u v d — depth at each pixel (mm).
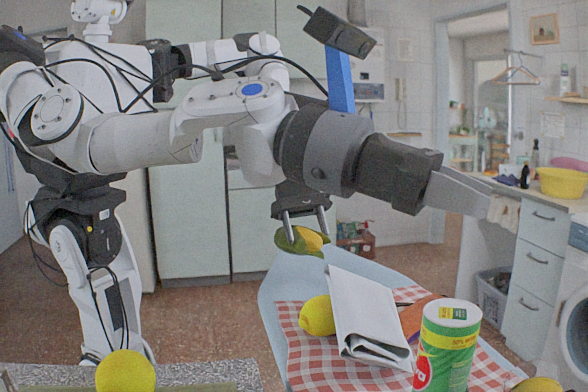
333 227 3064
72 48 652
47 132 447
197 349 2168
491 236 2475
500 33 5668
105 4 716
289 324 767
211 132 2709
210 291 2910
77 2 693
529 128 2396
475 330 405
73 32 2821
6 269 3140
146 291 2762
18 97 498
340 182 410
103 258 859
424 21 3396
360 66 3153
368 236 3445
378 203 3692
